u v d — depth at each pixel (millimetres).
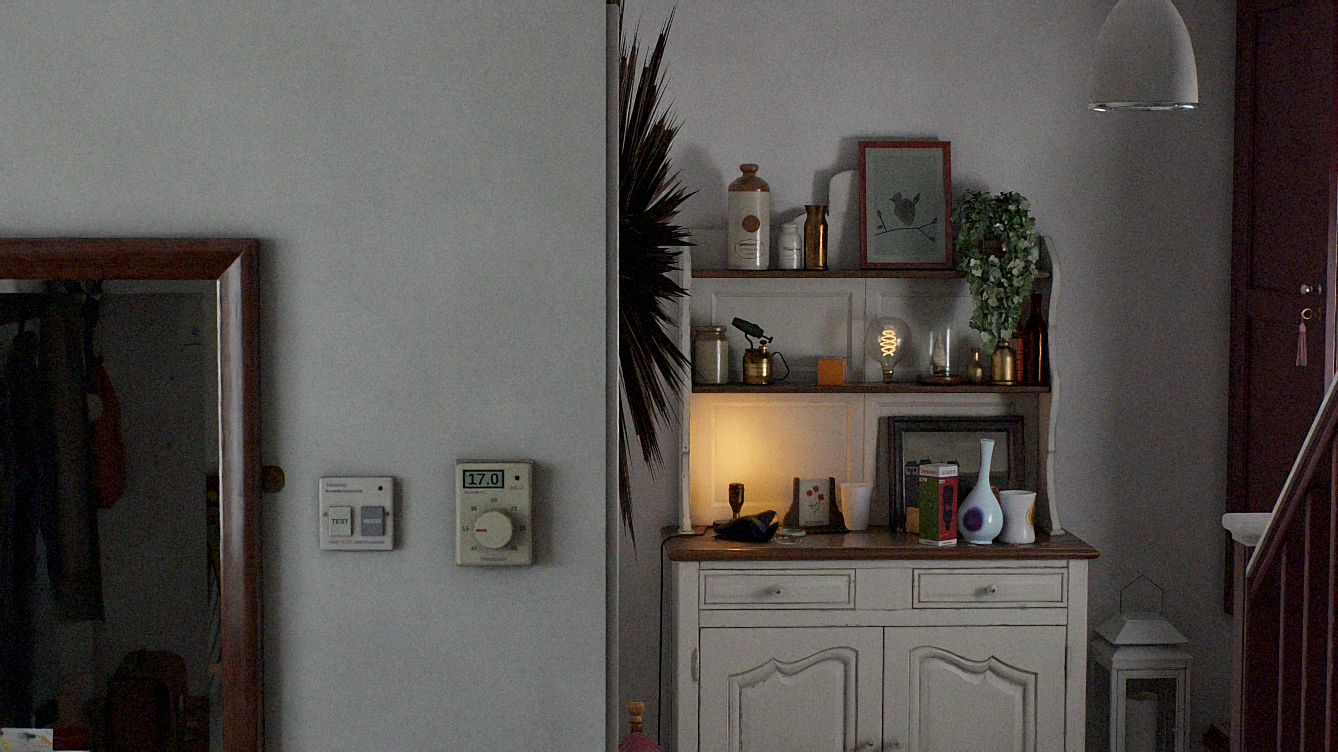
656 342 4257
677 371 5839
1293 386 5421
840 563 5463
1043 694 5512
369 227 2666
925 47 5807
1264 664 3663
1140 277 5879
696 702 5472
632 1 5761
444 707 2714
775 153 5809
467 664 2712
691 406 5807
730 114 5795
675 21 5771
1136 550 5934
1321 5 5218
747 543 5514
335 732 2710
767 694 5483
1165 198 5867
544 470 2698
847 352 5823
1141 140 5852
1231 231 5882
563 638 2715
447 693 2713
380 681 2708
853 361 5818
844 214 5788
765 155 5808
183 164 2650
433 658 2709
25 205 2645
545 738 2723
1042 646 5502
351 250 2667
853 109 5810
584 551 2708
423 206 2667
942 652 5495
